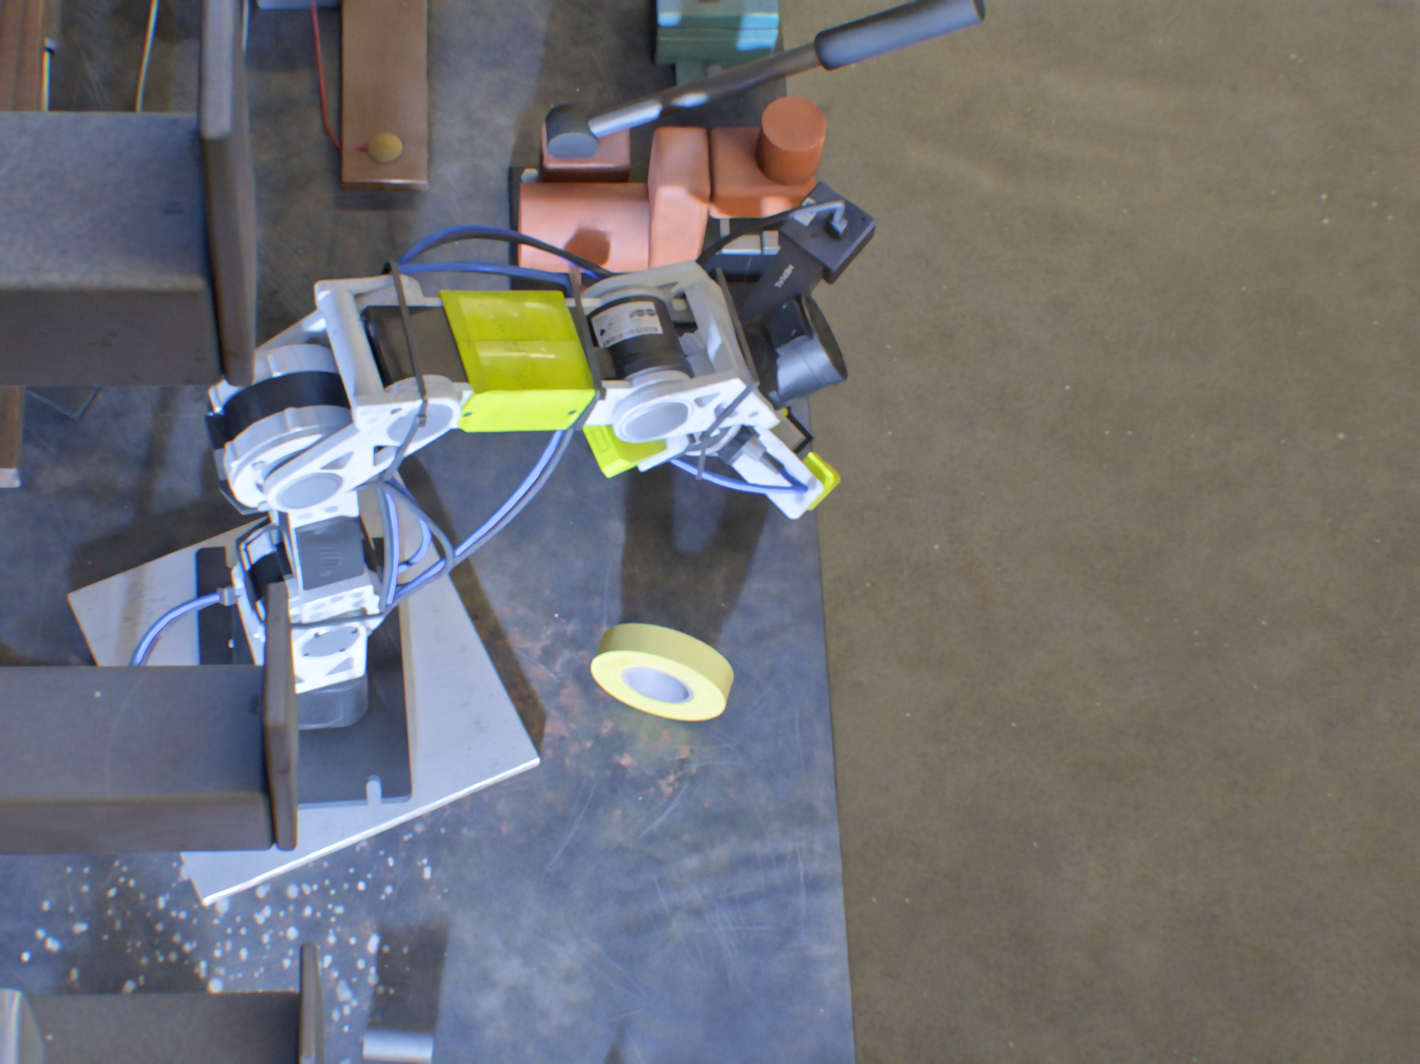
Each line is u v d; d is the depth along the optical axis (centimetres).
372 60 214.0
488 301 164.2
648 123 215.1
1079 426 311.0
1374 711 299.5
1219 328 317.6
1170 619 302.1
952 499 306.0
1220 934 287.8
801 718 195.8
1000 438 309.6
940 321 315.1
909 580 301.6
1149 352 315.6
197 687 81.2
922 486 306.4
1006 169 324.1
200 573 194.8
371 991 185.4
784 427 186.1
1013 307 316.6
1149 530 306.3
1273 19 335.9
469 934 187.6
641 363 166.6
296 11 216.8
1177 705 298.0
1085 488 307.8
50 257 56.8
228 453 160.9
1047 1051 281.3
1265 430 312.6
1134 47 332.6
